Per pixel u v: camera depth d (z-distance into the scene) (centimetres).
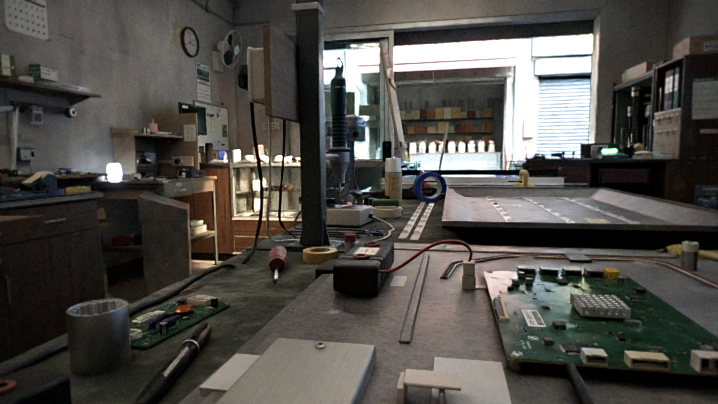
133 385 34.7
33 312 190.9
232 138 565.2
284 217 407.1
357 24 534.2
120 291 331.4
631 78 445.3
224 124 542.1
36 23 297.4
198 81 487.3
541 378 25.7
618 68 482.7
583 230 78.0
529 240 85.8
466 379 25.5
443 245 72.1
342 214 112.1
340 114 104.8
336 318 35.7
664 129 362.3
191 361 38.8
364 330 33.2
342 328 33.6
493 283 42.1
